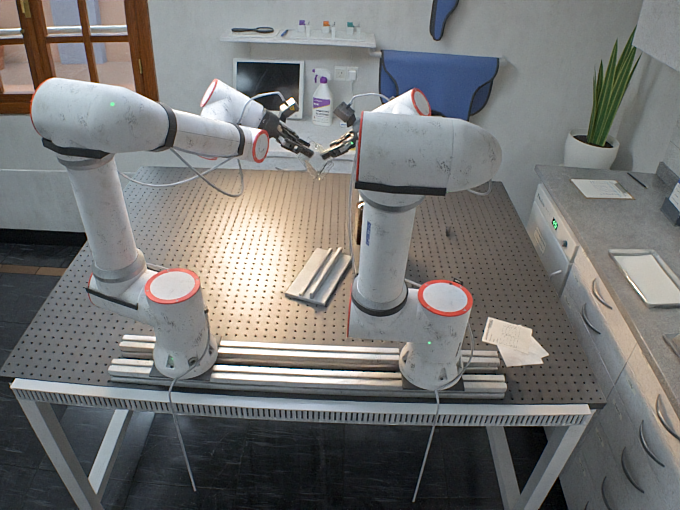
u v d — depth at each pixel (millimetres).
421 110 1221
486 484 1933
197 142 987
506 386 1175
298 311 1421
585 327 1746
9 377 1168
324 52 2433
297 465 1977
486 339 1357
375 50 2419
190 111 2609
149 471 1911
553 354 1319
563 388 1224
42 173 2803
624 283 1543
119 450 1975
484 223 1835
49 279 2815
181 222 1754
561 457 1337
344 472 1962
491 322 1412
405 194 821
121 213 1017
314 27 2366
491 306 1468
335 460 2004
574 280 1856
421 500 1874
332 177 2067
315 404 1168
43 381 1167
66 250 3047
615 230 1798
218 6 2313
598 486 1551
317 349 1250
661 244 1737
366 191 844
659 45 1715
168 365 1141
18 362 1204
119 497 1810
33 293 2709
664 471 1221
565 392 1214
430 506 1854
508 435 2124
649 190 2078
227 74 2498
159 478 1890
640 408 1367
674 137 2107
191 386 1181
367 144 773
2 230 3021
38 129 879
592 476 1597
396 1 2292
